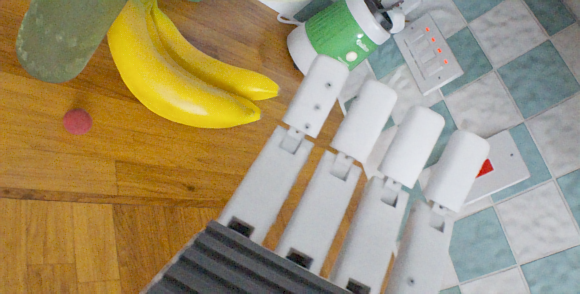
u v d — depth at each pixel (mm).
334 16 607
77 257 241
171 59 366
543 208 483
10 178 228
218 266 74
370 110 125
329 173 127
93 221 263
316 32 625
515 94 534
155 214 310
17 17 284
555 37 500
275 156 122
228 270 74
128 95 347
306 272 86
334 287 85
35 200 236
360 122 125
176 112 297
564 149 475
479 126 566
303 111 127
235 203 109
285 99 585
